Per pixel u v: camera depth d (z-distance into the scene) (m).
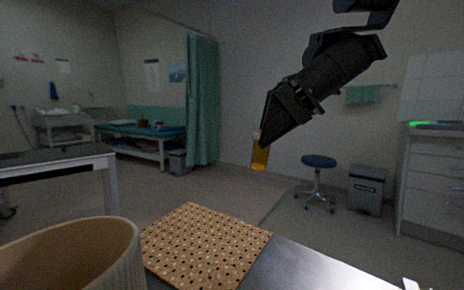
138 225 1.955
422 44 2.039
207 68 2.940
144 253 0.421
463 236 1.680
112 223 0.280
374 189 2.079
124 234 0.276
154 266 0.391
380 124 2.263
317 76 0.314
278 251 0.427
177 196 2.469
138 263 0.235
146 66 4.108
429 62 2.027
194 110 2.810
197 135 3.010
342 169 2.516
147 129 3.514
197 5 3.261
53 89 3.708
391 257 1.638
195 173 3.192
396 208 1.971
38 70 3.600
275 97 0.331
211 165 3.561
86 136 3.720
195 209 0.566
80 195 2.586
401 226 1.899
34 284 0.271
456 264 1.642
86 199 2.482
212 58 2.985
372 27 0.307
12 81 3.410
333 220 2.031
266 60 2.801
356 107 2.345
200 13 3.254
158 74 3.970
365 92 2.176
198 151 3.043
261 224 1.933
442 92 2.015
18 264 0.256
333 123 2.485
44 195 2.635
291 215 2.085
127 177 3.084
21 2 3.454
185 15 3.413
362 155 2.389
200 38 2.764
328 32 0.339
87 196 2.552
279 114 0.337
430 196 1.719
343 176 2.523
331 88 0.320
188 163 2.873
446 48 1.976
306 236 1.794
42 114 3.358
